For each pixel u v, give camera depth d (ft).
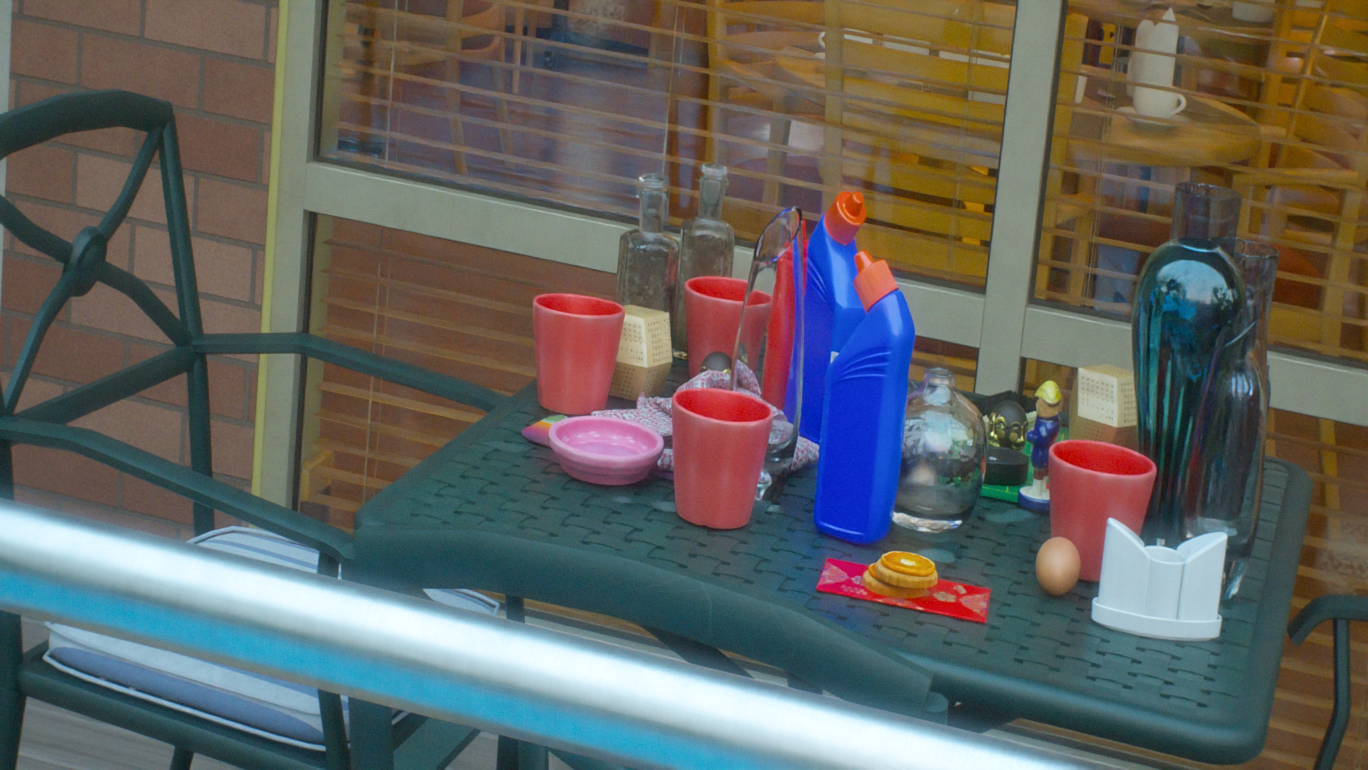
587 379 9.567
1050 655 8.003
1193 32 22.780
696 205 26.425
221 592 4.608
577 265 14.324
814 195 18.702
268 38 14.476
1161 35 18.242
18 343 15.206
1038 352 13.689
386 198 14.575
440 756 7.253
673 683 4.420
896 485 8.703
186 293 10.899
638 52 34.046
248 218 14.679
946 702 5.980
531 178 26.616
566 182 26.652
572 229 14.299
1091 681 7.844
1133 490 8.561
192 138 14.698
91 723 13.272
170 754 13.026
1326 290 18.259
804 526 8.828
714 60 19.244
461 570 6.268
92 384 10.242
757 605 6.038
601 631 14.721
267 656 4.593
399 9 25.493
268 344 10.859
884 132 14.350
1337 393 13.299
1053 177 15.494
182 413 14.984
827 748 4.333
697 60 34.797
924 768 4.294
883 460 8.614
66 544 4.692
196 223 14.773
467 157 27.167
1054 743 14.090
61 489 15.278
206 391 10.992
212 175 14.699
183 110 14.686
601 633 14.722
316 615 4.564
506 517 8.525
